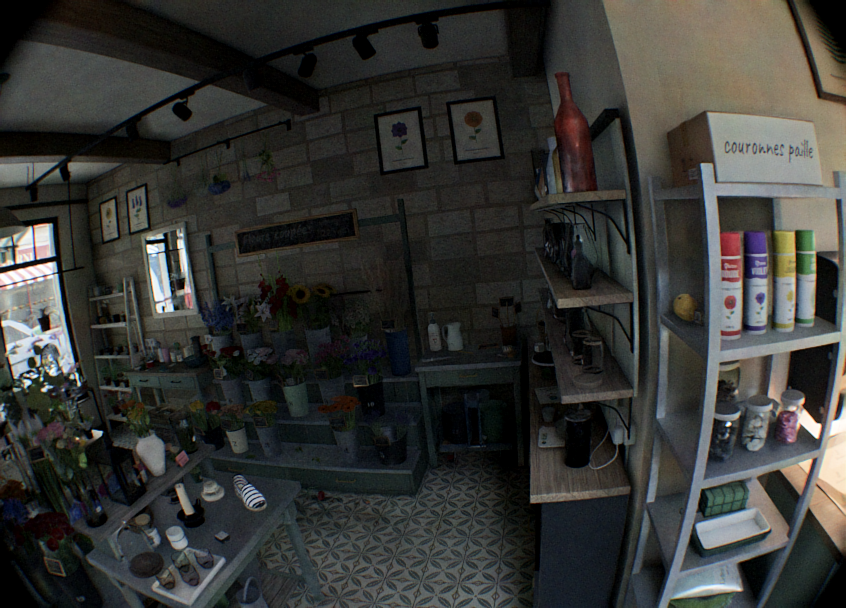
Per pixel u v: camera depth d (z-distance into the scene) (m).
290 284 3.715
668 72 1.031
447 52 2.860
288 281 3.714
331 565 2.212
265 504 1.645
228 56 2.090
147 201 3.869
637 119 1.087
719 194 0.719
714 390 0.792
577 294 1.303
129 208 3.950
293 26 2.061
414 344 3.595
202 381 3.670
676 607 1.011
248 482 1.726
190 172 3.720
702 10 0.944
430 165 3.291
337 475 3.000
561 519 1.412
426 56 2.907
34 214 3.269
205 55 1.882
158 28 1.484
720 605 0.921
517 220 3.245
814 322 0.796
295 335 3.580
